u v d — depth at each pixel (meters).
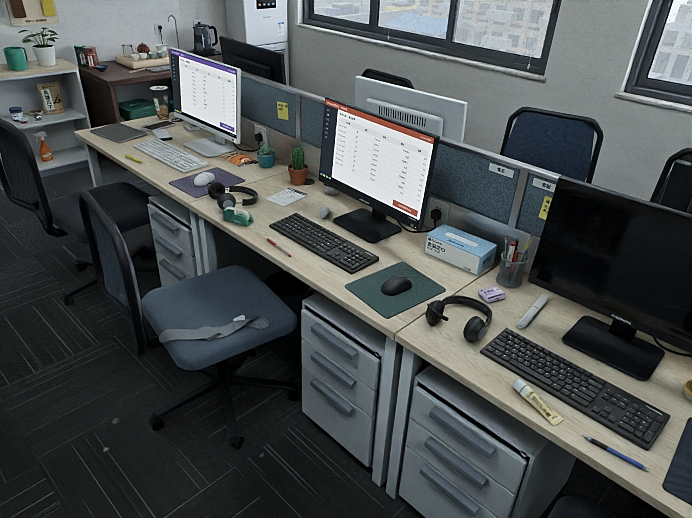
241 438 2.062
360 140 1.924
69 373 2.382
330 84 5.038
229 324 1.948
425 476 1.665
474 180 1.860
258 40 4.922
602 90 3.370
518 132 2.792
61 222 2.568
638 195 3.438
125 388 2.318
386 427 1.781
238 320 1.953
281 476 1.981
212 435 2.125
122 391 2.303
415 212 1.818
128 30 4.399
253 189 2.305
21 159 2.423
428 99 2.103
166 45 4.448
